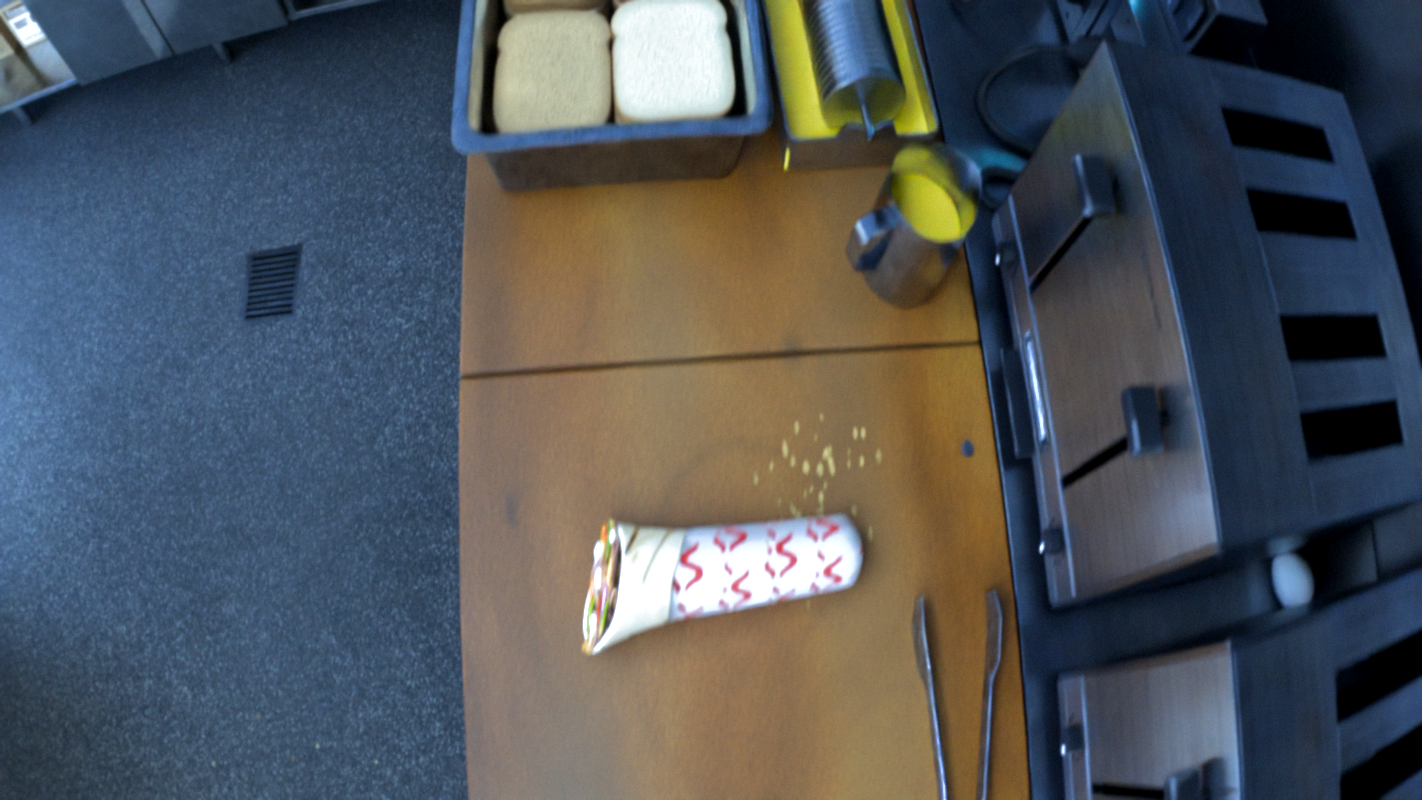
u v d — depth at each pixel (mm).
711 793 589
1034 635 631
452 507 1510
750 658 617
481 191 703
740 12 670
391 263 1629
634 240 699
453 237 1650
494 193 703
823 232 711
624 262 693
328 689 1405
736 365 675
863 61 647
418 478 1520
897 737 606
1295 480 413
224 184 1659
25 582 1385
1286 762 367
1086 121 524
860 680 616
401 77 1748
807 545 593
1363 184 484
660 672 610
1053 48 703
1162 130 470
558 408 658
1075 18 763
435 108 1729
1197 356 429
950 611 634
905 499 655
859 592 634
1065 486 640
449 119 1723
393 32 1781
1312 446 501
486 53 675
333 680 1410
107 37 1450
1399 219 513
